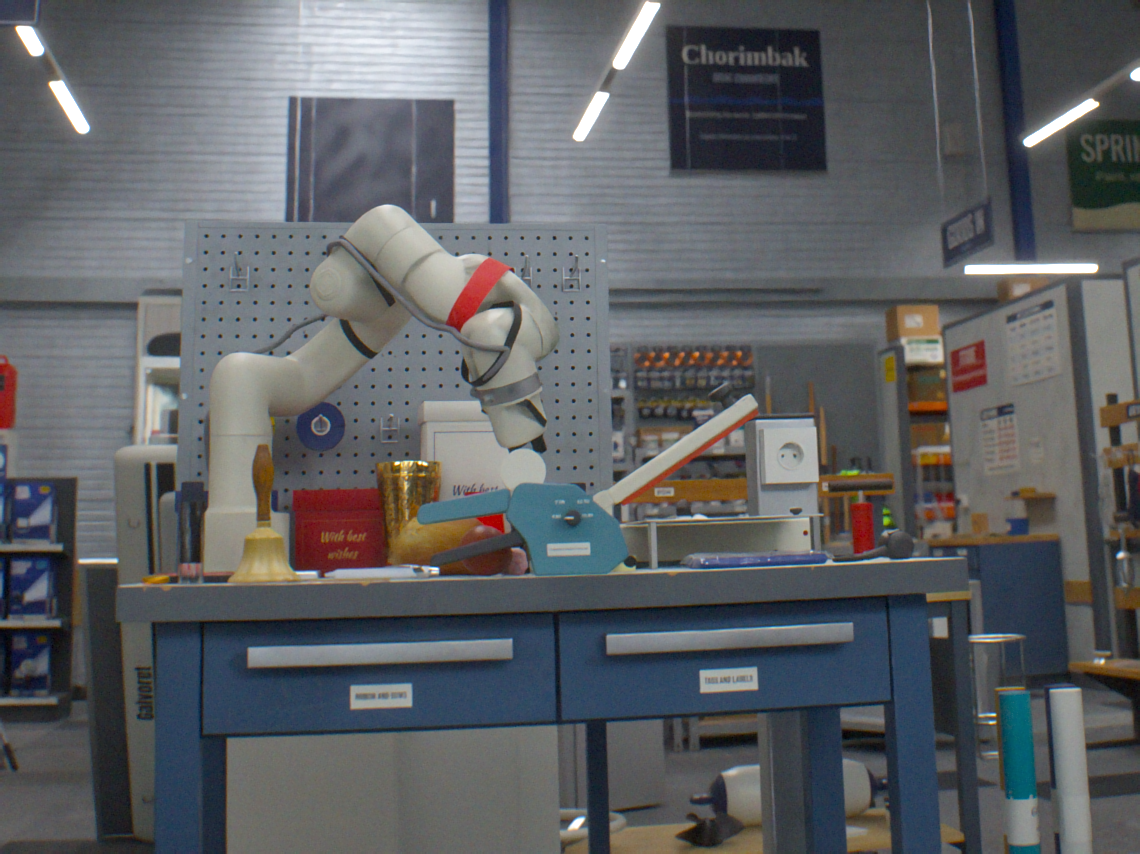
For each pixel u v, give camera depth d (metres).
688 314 15.338
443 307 2.045
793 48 16.240
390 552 2.205
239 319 2.498
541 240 2.608
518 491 1.979
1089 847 2.215
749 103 15.982
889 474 4.596
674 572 1.972
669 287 15.098
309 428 2.392
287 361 2.243
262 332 2.475
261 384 2.164
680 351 13.207
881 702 2.044
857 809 4.223
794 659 2.016
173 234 14.509
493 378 2.008
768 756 2.503
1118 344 9.961
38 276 14.151
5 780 6.825
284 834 3.085
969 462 11.599
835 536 8.421
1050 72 16.829
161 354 7.144
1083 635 9.705
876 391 13.467
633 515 9.794
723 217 15.665
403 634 1.925
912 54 16.548
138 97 14.765
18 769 7.200
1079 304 9.975
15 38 14.660
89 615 5.143
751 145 15.875
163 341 7.160
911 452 13.033
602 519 1.984
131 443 13.950
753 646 1.983
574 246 2.617
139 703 5.154
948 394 12.042
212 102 14.903
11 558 9.637
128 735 5.196
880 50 16.489
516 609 1.921
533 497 1.980
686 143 15.738
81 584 5.109
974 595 7.524
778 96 16.052
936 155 16.309
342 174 14.958
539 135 15.492
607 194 15.480
